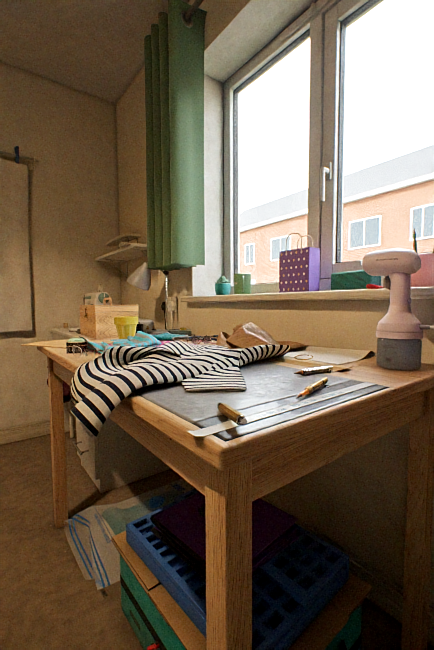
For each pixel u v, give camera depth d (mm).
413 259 706
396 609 926
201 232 1580
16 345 2143
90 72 2107
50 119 2192
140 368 584
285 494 1264
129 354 760
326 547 816
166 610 717
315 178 1334
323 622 687
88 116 2335
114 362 748
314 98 1319
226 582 398
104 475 1563
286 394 540
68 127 2261
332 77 1265
